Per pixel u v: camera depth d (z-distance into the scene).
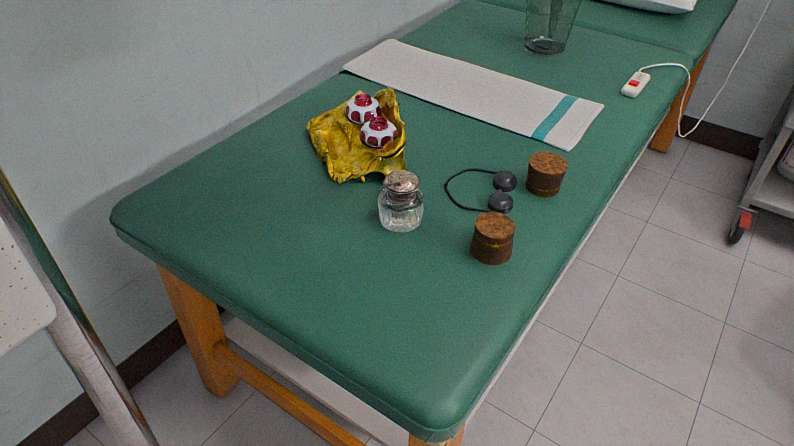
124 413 0.676
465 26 1.535
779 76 1.946
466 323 0.764
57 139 0.971
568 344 1.484
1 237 0.367
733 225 1.766
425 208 0.946
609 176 1.032
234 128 1.312
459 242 0.883
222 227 0.902
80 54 0.945
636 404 1.353
